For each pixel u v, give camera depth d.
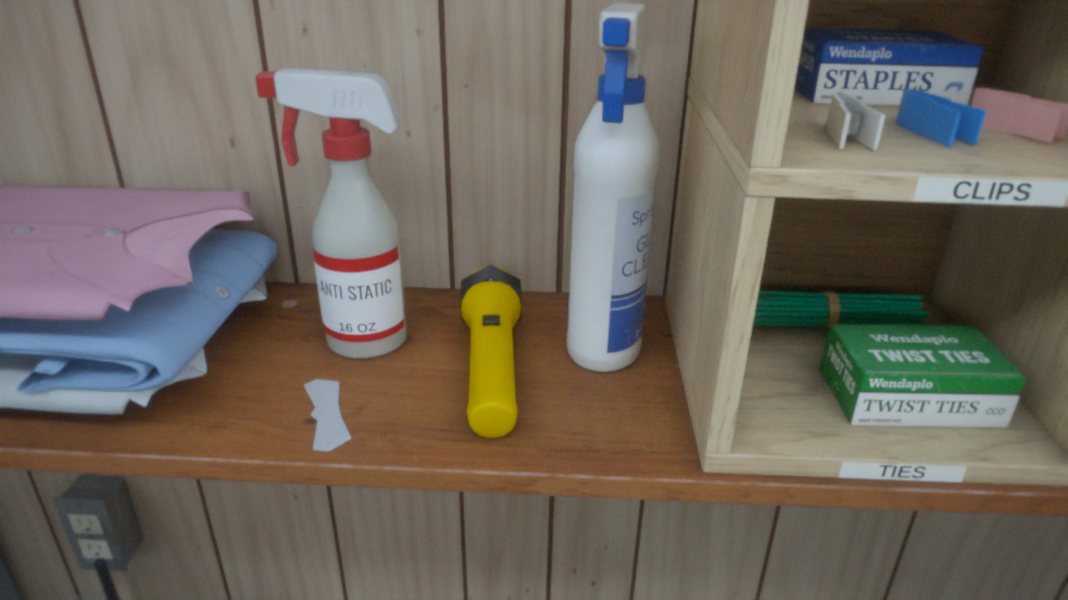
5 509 0.890
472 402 0.507
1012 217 0.558
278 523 0.878
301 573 0.917
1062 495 0.476
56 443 0.505
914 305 0.612
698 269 0.532
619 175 0.514
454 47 0.613
